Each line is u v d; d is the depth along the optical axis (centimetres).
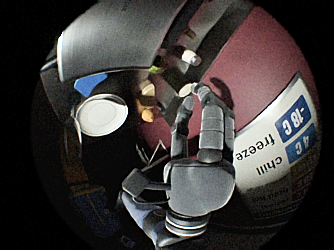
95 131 32.8
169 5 5.3
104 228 22.0
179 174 8.7
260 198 26.3
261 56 16.0
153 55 15.0
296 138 12.1
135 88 33.5
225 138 9.8
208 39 26.3
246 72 24.1
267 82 19.0
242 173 36.0
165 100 54.6
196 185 6.9
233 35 18.8
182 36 22.6
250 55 19.3
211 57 30.0
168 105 61.7
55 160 50.0
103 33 5.1
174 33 12.8
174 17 8.4
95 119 29.1
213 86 37.4
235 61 25.3
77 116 19.4
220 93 36.2
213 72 34.6
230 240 34.6
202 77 37.5
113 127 40.3
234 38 19.8
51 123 39.5
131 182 6.6
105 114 31.8
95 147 169.3
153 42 12.1
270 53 12.2
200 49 31.5
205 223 6.2
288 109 14.2
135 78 29.4
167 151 87.9
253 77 22.7
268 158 24.2
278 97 16.4
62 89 9.7
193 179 7.2
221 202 5.7
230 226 47.7
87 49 5.3
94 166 231.1
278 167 19.6
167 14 7.3
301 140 9.6
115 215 42.2
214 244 41.1
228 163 7.9
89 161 187.2
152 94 39.2
